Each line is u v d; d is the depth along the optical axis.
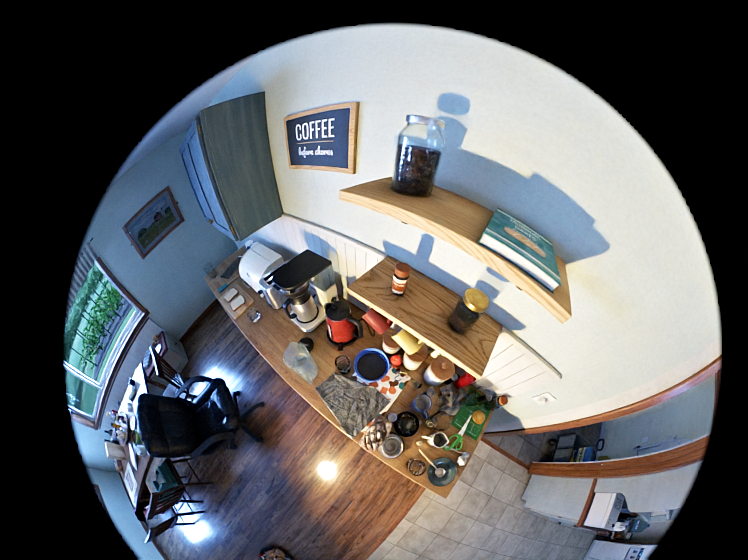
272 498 1.226
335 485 1.399
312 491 1.339
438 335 0.539
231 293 1.032
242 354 1.788
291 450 1.474
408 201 0.288
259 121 0.256
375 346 1.022
